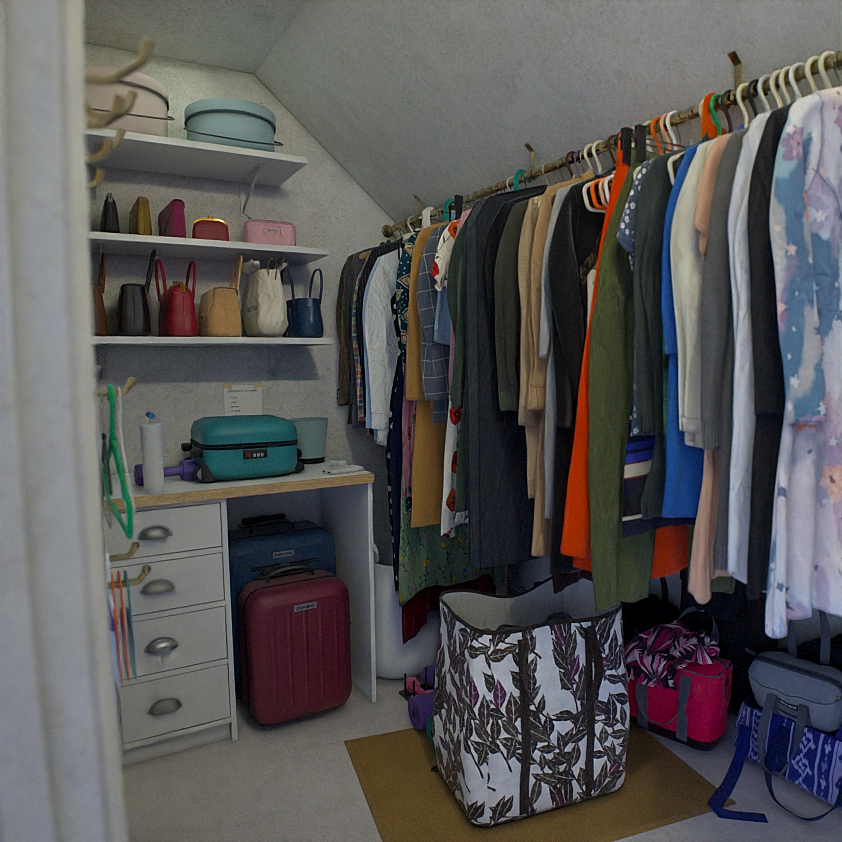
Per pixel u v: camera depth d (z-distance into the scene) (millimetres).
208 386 2465
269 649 2117
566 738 1739
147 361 2349
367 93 2163
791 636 1936
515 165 2045
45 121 426
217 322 2182
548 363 1586
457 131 2066
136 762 2005
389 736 2150
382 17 1830
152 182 2310
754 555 1166
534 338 1621
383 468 2866
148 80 1988
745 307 1144
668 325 1261
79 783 467
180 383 2413
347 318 2583
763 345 1137
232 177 2397
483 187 2236
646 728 2142
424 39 1811
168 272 2362
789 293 1061
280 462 2211
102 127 690
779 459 1104
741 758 1936
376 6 1807
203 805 1807
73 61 443
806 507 1107
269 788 1887
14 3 411
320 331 2387
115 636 1102
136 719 1970
